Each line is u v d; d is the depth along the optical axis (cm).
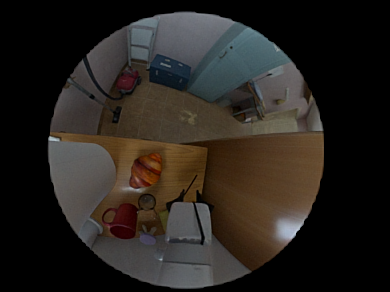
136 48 41.9
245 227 14.7
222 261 10.6
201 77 83.1
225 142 30.5
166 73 76.8
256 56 27.5
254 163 18.5
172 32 31.3
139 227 19.7
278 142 12.1
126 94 77.6
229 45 28.9
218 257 13.0
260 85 86.6
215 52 45.9
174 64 75.5
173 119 115.1
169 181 25.8
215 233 24.7
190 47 55.6
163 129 108.9
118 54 34.2
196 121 135.2
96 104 45.9
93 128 51.3
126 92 70.1
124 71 54.0
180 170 27.6
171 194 26.3
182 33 33.5
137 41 32.0
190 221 10.9
